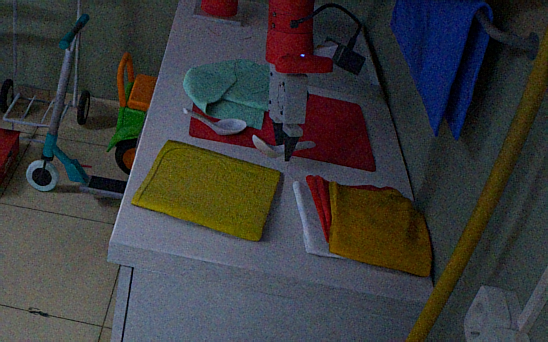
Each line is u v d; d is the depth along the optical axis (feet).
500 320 2.073
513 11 2.381
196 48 4.937
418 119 3.727
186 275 3.296
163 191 3.525
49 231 7.998
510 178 2.354
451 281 2.466
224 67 4.553
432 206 3.305
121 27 9.017
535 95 1.901
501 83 2.511
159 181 3.602
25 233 7.972
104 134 9.547
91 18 9.062
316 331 3.268
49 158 8.245
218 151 3.901
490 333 2.068
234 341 3.469
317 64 3.083
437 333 2.930
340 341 3.261
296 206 3.523
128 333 3.650
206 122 3.913
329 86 4.508
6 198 8.460
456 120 2.719
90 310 7.071
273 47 3.232
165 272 3.323
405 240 3.153
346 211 3.332
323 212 3.387
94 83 9.666
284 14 3.117
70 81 9.757
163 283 3.369
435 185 3.298
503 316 2.080
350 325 3.181
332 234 3.242
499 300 2.138
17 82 10.015
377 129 4.152
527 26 2.237
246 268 3.167
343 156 3.879
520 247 2.188
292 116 3.331
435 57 2.848
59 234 7.959
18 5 9.243
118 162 8.539
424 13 3.028
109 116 9.912
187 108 4.262
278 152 3.510
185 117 4.178
